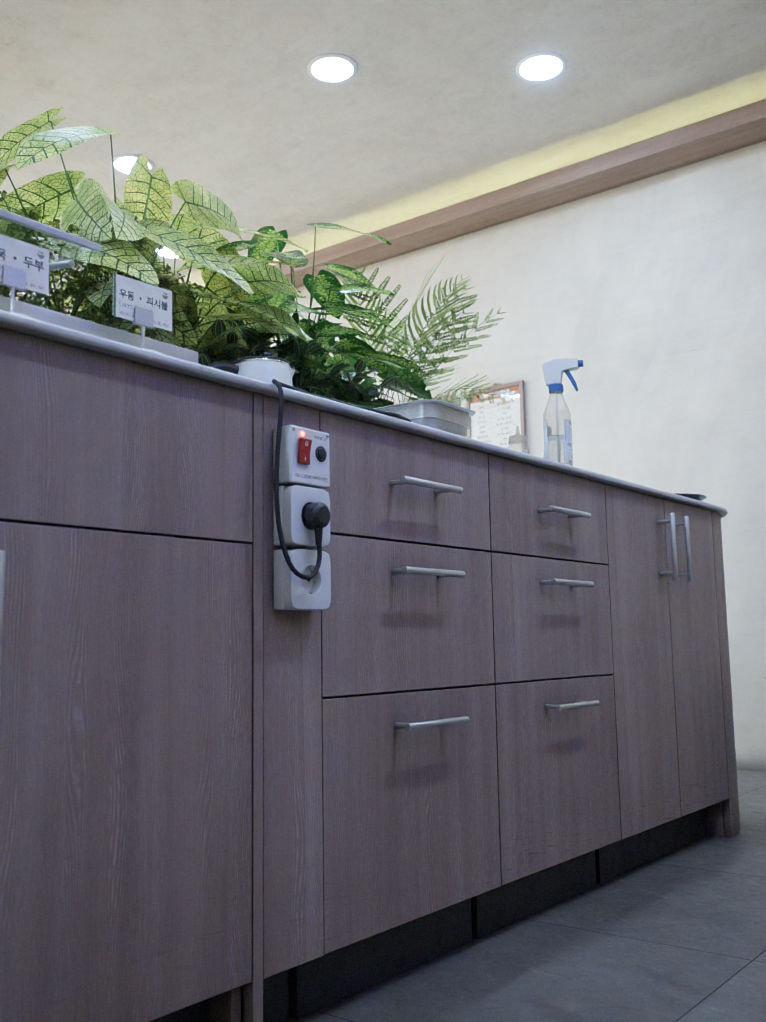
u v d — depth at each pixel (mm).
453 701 1713
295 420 1463
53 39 3716
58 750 1103
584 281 4710
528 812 1872
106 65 3887
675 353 4395
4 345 1098
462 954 1719
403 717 1598
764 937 1790
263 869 1328
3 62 3858
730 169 4321
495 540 1873
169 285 2158
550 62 3907
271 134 4432
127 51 3798
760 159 4243
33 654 1090
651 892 2117
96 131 1950
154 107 4195
